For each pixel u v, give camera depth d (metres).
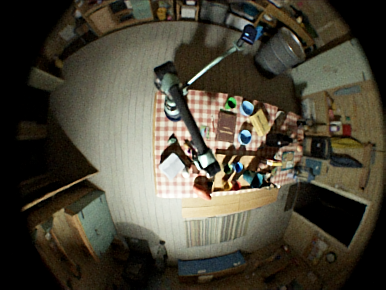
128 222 1.558
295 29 0.890
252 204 1.368
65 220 0.555
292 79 1.788
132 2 0.613
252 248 2.123
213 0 0.878
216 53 1.488
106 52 1.120
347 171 0.788
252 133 0.922
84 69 1.047
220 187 0.921
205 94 0.823
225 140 0.866
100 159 1.371
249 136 0.882
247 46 1.547
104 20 0.677
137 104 1.402
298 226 1.871
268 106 0.925
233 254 1.908
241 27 1.329
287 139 0.721
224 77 1.559
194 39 1.396
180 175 0.862
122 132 1.407
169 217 1.666
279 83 1.737
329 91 0.934
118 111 1.356
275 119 0.953
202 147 0.293
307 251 1.264
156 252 1.713
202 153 0.296
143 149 1.492
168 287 1.256
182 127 0.825
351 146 0.671
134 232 1.595
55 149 1.050
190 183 0.882
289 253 1.655
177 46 1.374
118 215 1.514
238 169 0.861
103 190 1.425
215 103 0.844
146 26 1.193
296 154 1.064
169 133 0.815
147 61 1.332
